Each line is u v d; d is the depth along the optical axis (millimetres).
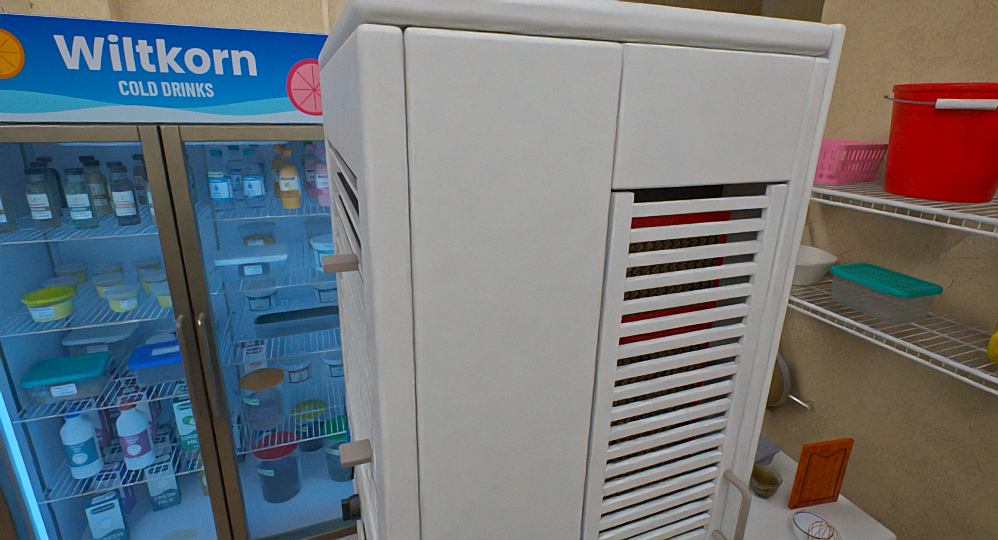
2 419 1378
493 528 468
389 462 404
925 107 1032
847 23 1452
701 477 567
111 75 1186
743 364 533
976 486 1261
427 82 329
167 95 1242
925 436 1359
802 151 474
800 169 480
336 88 509
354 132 375
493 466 446
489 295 393
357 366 687
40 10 1647
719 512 597
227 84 1278
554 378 442
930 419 1344
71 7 1673
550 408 451
